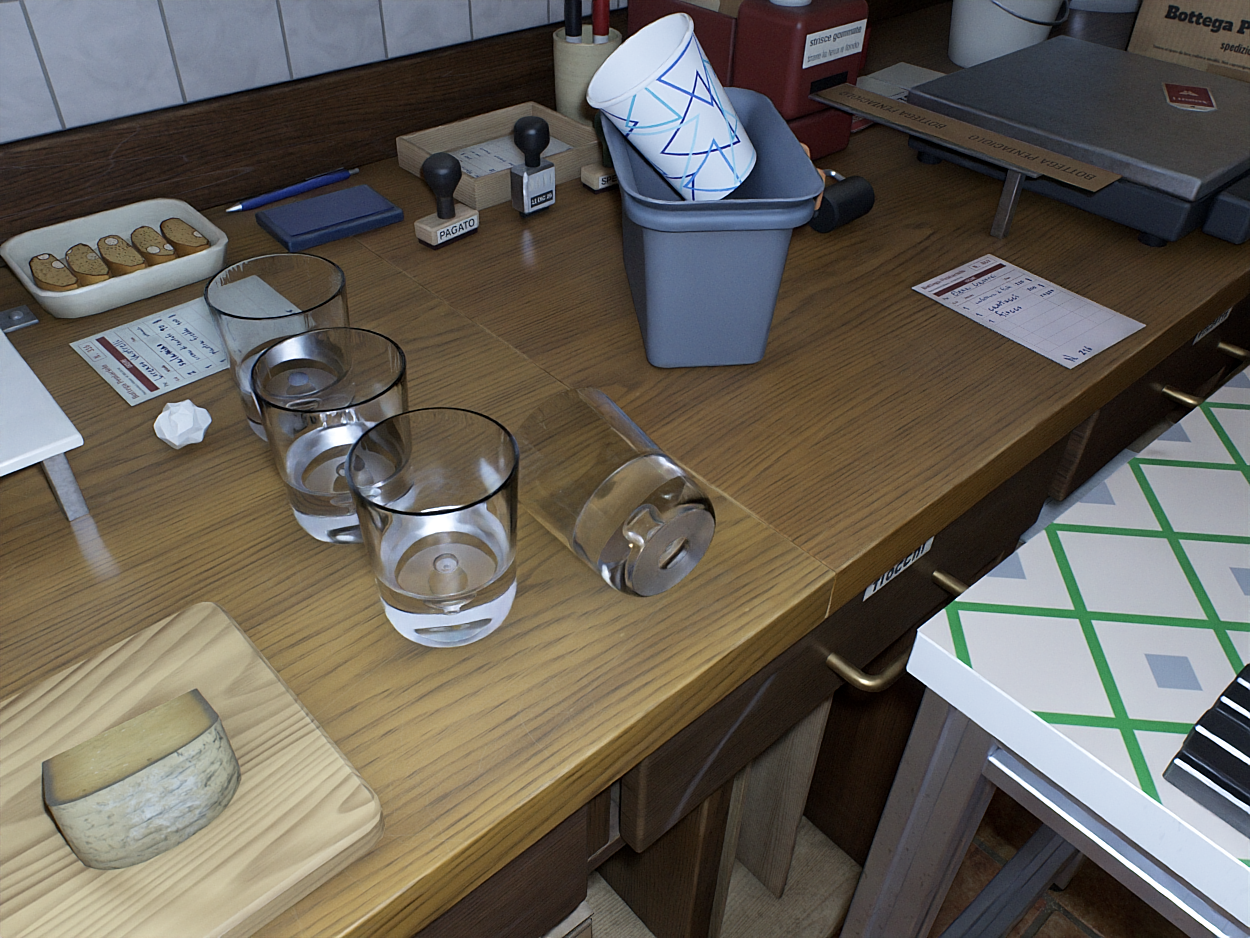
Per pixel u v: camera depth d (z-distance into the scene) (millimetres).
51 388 679
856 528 588
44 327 739
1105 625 519
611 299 792
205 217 889
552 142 1029
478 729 472
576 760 460
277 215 865
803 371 718
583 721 477
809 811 1312
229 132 879
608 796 573
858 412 680
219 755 408
